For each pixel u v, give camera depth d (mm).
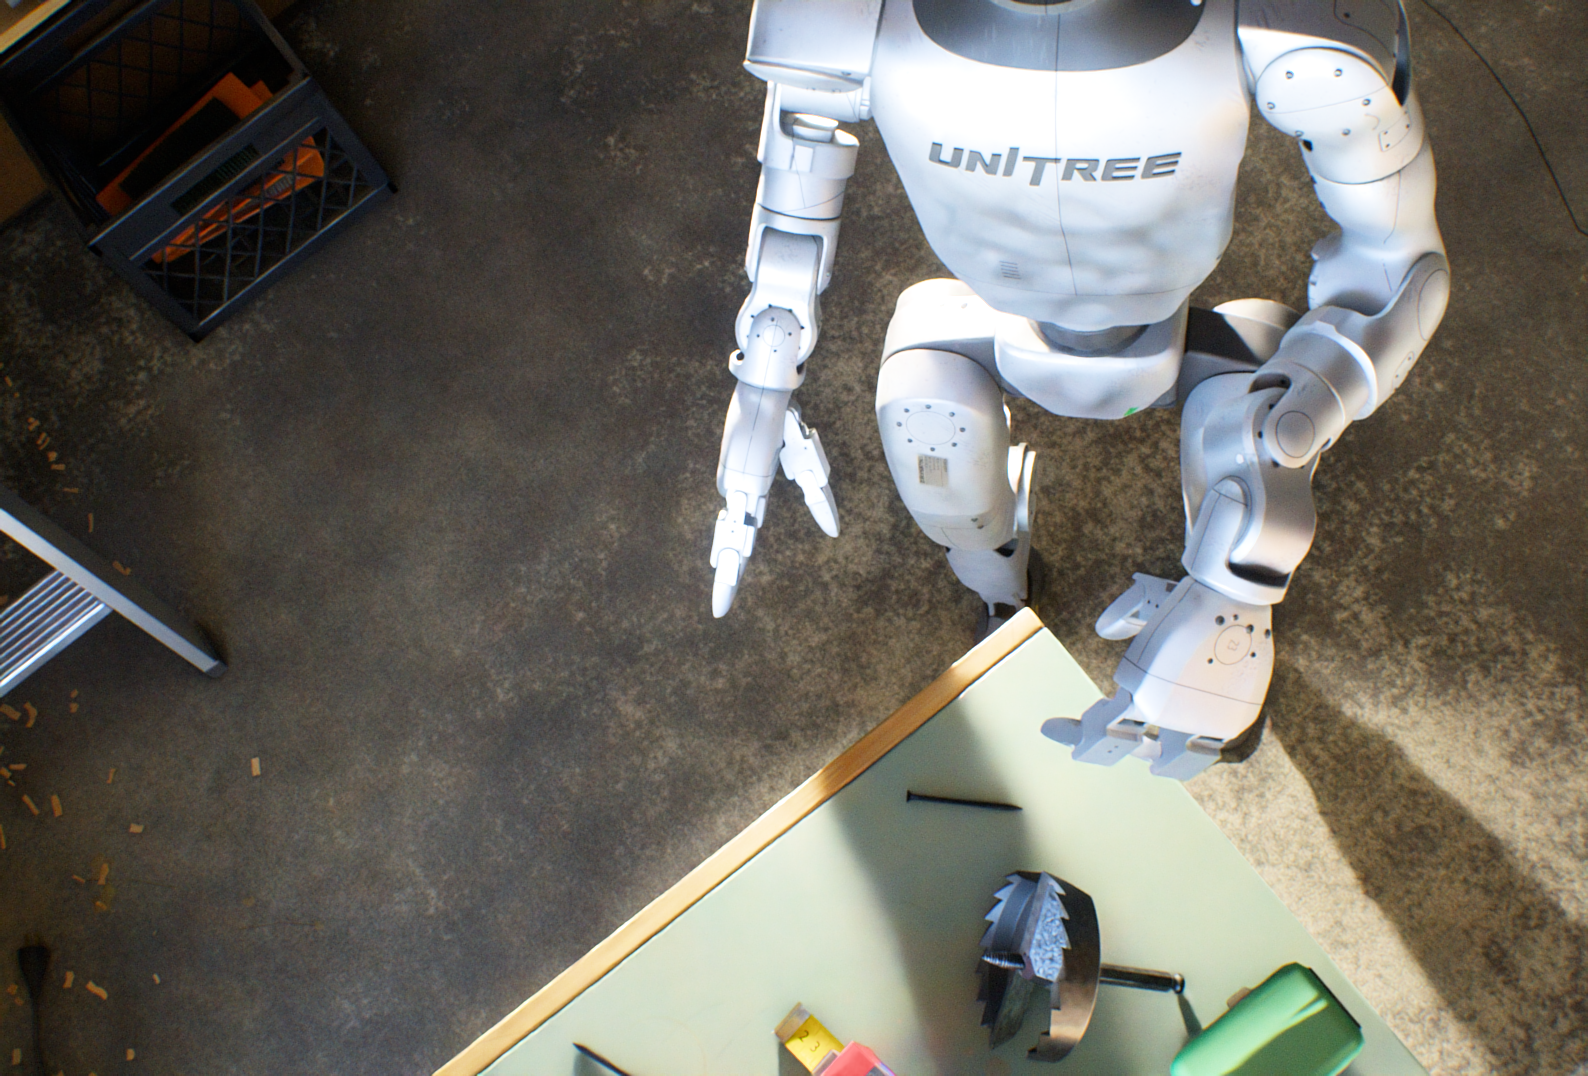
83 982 2059
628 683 2065
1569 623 1893
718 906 1197
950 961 1157
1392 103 934
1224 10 931
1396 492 1977
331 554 2194
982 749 1201
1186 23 929
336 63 2458
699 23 2368
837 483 2104
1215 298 2097
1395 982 1801
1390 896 1831
